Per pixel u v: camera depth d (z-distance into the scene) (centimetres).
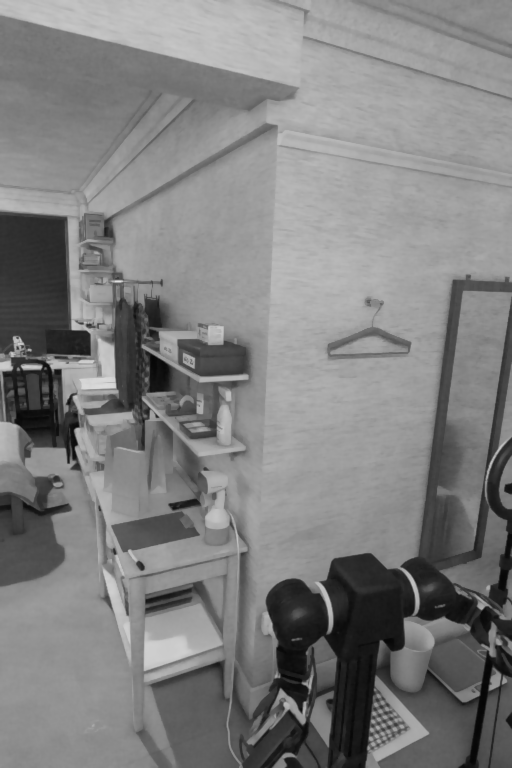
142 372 274.0
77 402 410.3
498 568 259.3
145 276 326.5
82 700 206.5
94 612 260.7
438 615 99.9
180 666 199.1
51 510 367.7
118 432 237.9
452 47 172.4
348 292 179.8
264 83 139.5
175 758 183.1
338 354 177.8
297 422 182.0
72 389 526.0
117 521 209.9
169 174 248.8
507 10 153.9
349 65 161.0
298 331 173.8
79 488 411.0
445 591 98.1
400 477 212.2
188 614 228.4
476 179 194.6
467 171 191.0
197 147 209.5
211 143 194.7
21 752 183.1
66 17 113.2
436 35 166.7
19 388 508.8
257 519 185.7
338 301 178.7
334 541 202.9
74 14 113.7
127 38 119.5
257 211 171.1
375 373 193.6
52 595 273.1
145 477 216.3
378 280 184.7
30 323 553.2
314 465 189.8
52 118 278.6
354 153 167.4
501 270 212.8
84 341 543.3
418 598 97.5
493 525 249.4
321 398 184.5
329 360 182.5
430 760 186.2
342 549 205.9
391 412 201.8
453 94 181.9
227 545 194.2
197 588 260.1
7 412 558.6
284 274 166.6
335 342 175.9
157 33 122.2
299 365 177.1
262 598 192.3
